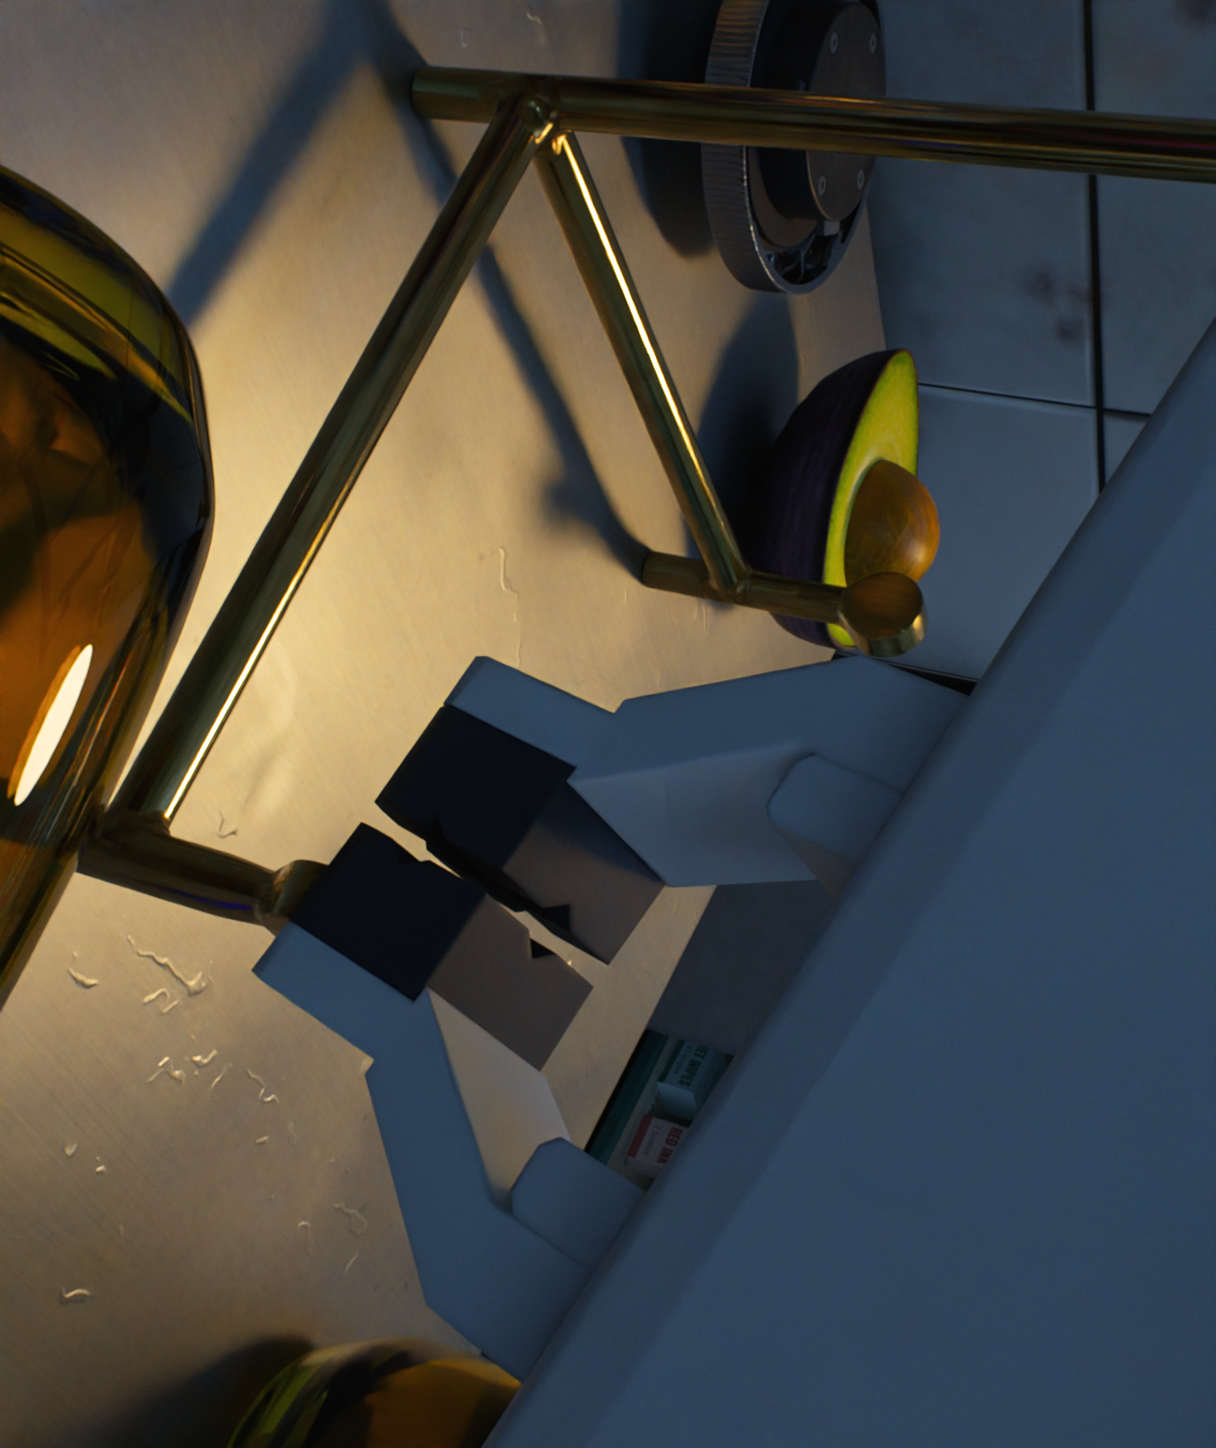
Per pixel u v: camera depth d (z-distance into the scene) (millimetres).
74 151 295
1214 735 109
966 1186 103
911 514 538
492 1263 122
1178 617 114
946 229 624
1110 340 629
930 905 112
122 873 295
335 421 328
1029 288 628
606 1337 108
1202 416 121
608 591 489
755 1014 1938
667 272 480
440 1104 131
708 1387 103
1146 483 120
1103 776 111
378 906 144
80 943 336
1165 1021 102
